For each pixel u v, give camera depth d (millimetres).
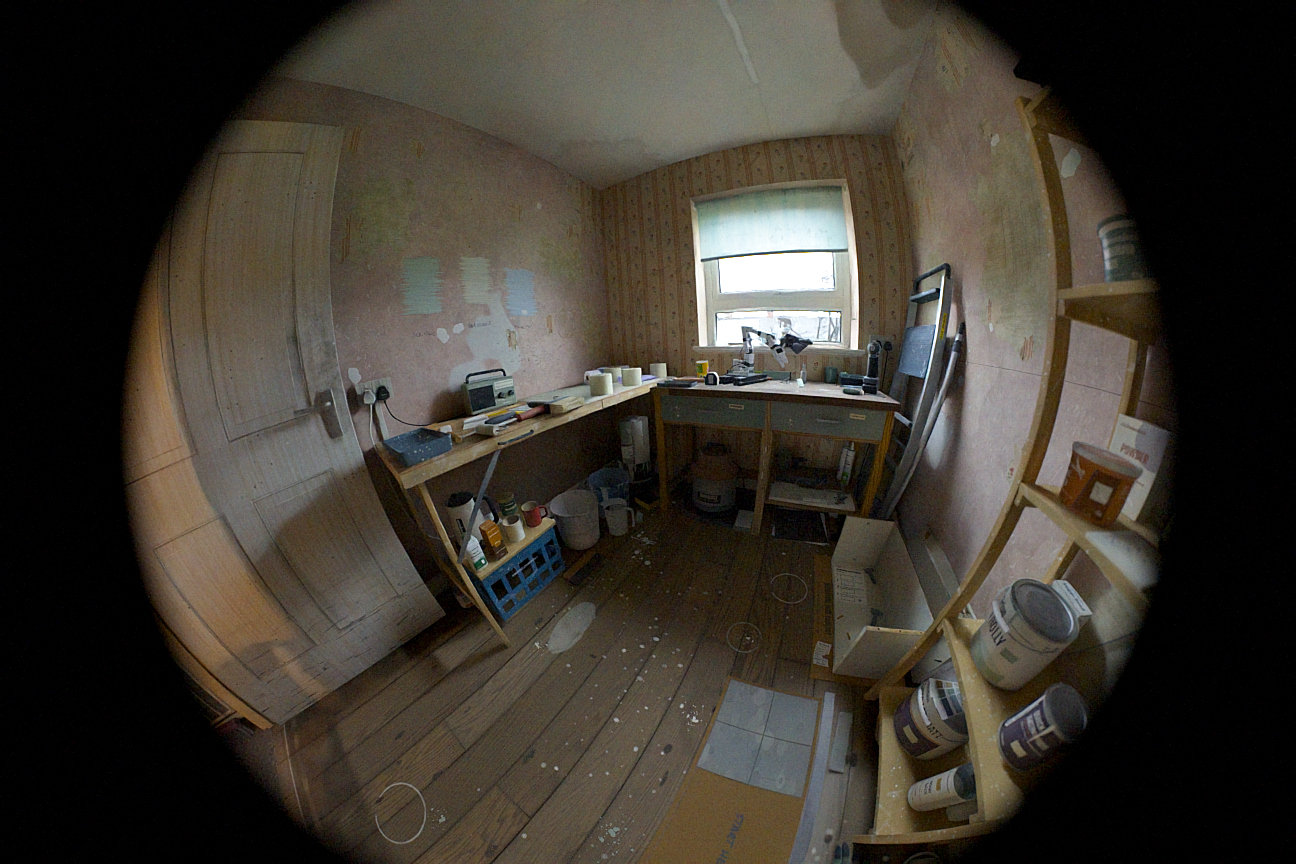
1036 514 257
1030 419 309
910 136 509
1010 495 224
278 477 355
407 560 732
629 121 914
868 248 1020
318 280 388
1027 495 184
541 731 488
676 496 1820
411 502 837
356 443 584
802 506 1181
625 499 1609
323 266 388
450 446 609
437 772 280
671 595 1034
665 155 1242
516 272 1224
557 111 769
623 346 1988
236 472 235
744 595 988
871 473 979
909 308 955
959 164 331
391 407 797
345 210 441
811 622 795
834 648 655
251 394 273
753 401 1158
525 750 422
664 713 564
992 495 438
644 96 736
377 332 700
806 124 805
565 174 1318
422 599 765
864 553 967
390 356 766
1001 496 398
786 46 366
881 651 478
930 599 571
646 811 288
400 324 777
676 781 364
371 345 689
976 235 401
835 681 549
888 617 676
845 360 1295
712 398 1250
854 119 655
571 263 1560
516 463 1405
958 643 246
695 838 212
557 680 665
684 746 460
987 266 396
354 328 616
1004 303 363
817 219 1147
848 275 1264
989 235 342
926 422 831
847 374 1207
